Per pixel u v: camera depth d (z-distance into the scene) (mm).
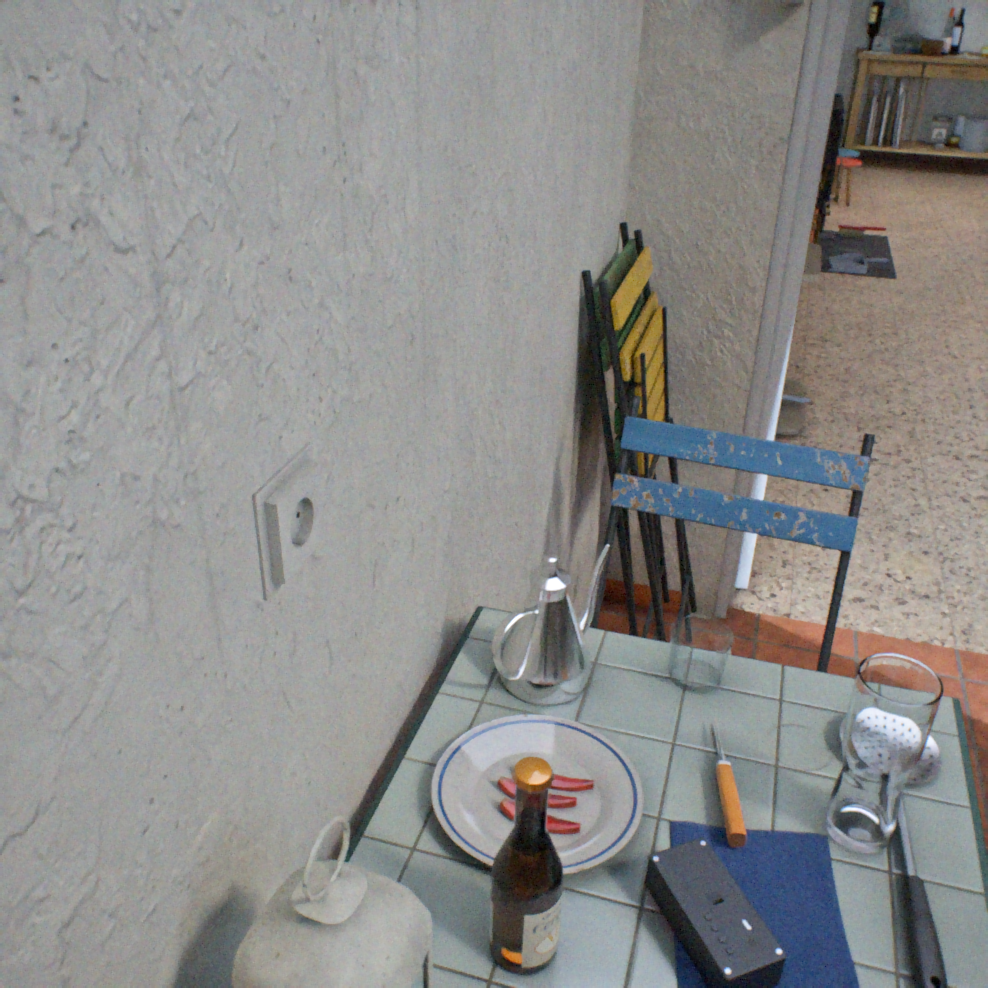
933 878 901
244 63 586
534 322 1422
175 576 602
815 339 4339
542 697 1090
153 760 611
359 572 903
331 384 778
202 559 630
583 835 929
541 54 1228
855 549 2802
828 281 5126
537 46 1204
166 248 540
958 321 4606
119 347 515
